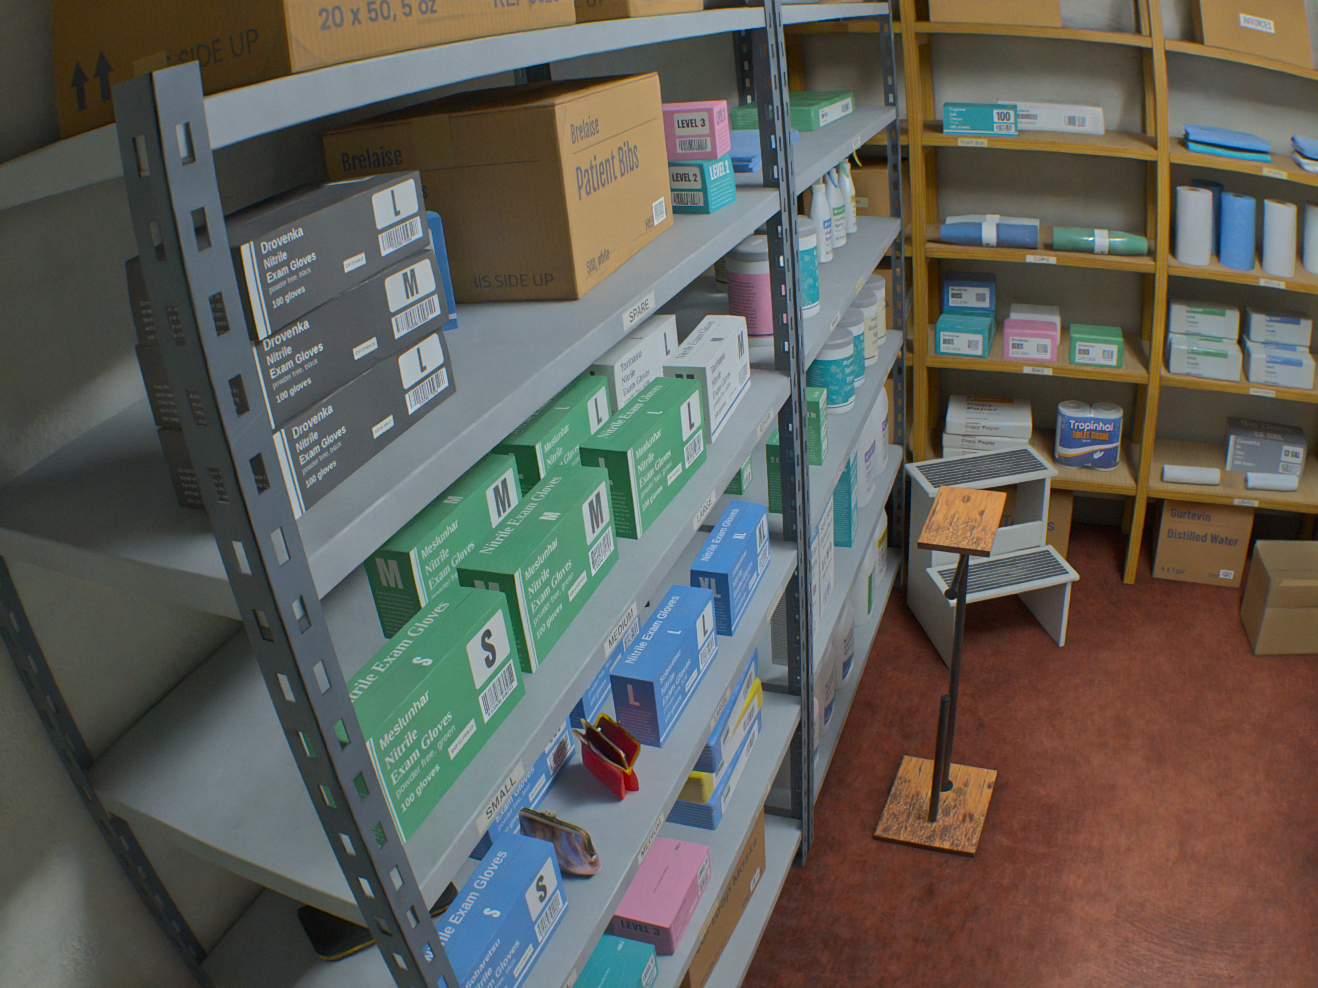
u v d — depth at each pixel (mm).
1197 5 2281
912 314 3305
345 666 1075
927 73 2921
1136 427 3182
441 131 1043
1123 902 1972
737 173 1736
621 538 1271
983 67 2898
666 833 1746
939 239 2948
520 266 1093
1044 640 2901
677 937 1505
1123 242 2652
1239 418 3011
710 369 1457
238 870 830
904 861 2220
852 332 2449
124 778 915
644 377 1586
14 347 819
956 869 2171
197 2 646
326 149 1095
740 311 1831
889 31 2490
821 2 2261
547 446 1280
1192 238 2555
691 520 1308
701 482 1386
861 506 2724
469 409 838
